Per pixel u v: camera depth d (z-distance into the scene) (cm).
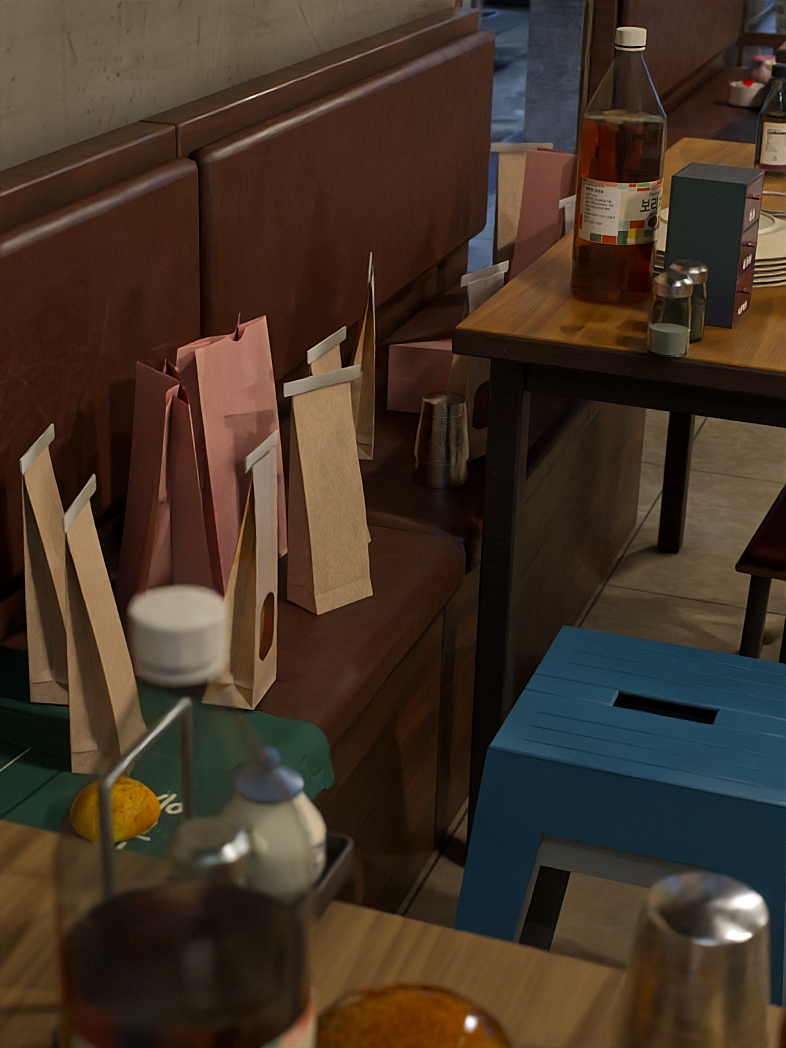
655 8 427.0
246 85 234.2
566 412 257.4
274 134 226.8
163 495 176.4
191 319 212.1
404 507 222.8
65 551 154.8
